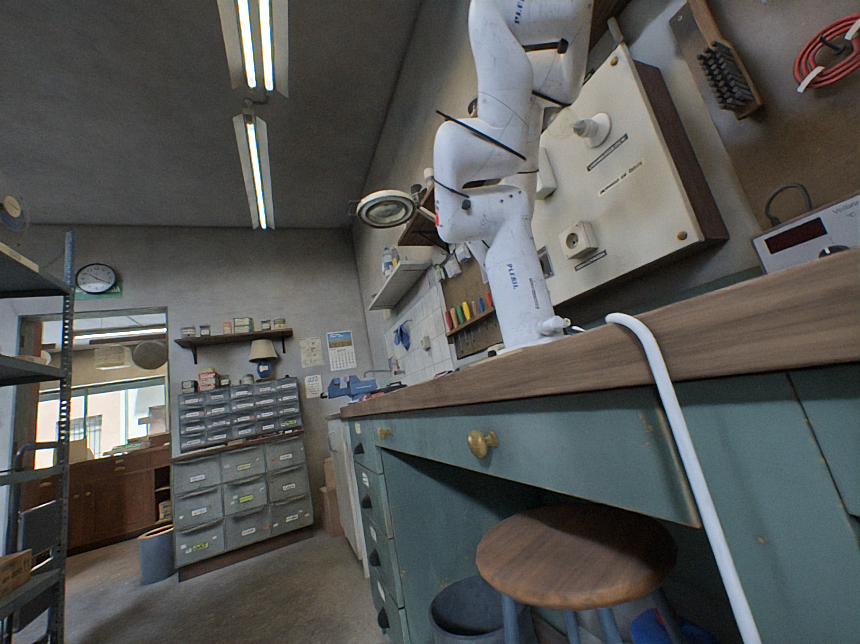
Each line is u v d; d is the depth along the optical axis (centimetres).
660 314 20.8
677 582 85.7
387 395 79.2
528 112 53.5
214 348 307.8
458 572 107.9
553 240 93.8
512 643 53.8
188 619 176.7
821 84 53.0
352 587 175.1
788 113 58.8
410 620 99.3
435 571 105.4
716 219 68.9
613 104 74.3
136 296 296.3
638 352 22.3
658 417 24.0
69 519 354.4
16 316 263.5
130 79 189.8
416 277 218.7
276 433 287.7
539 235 98.5
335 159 280.7
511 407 39.7
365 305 363.3
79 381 601.9
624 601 42.3
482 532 114.2
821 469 16.8
